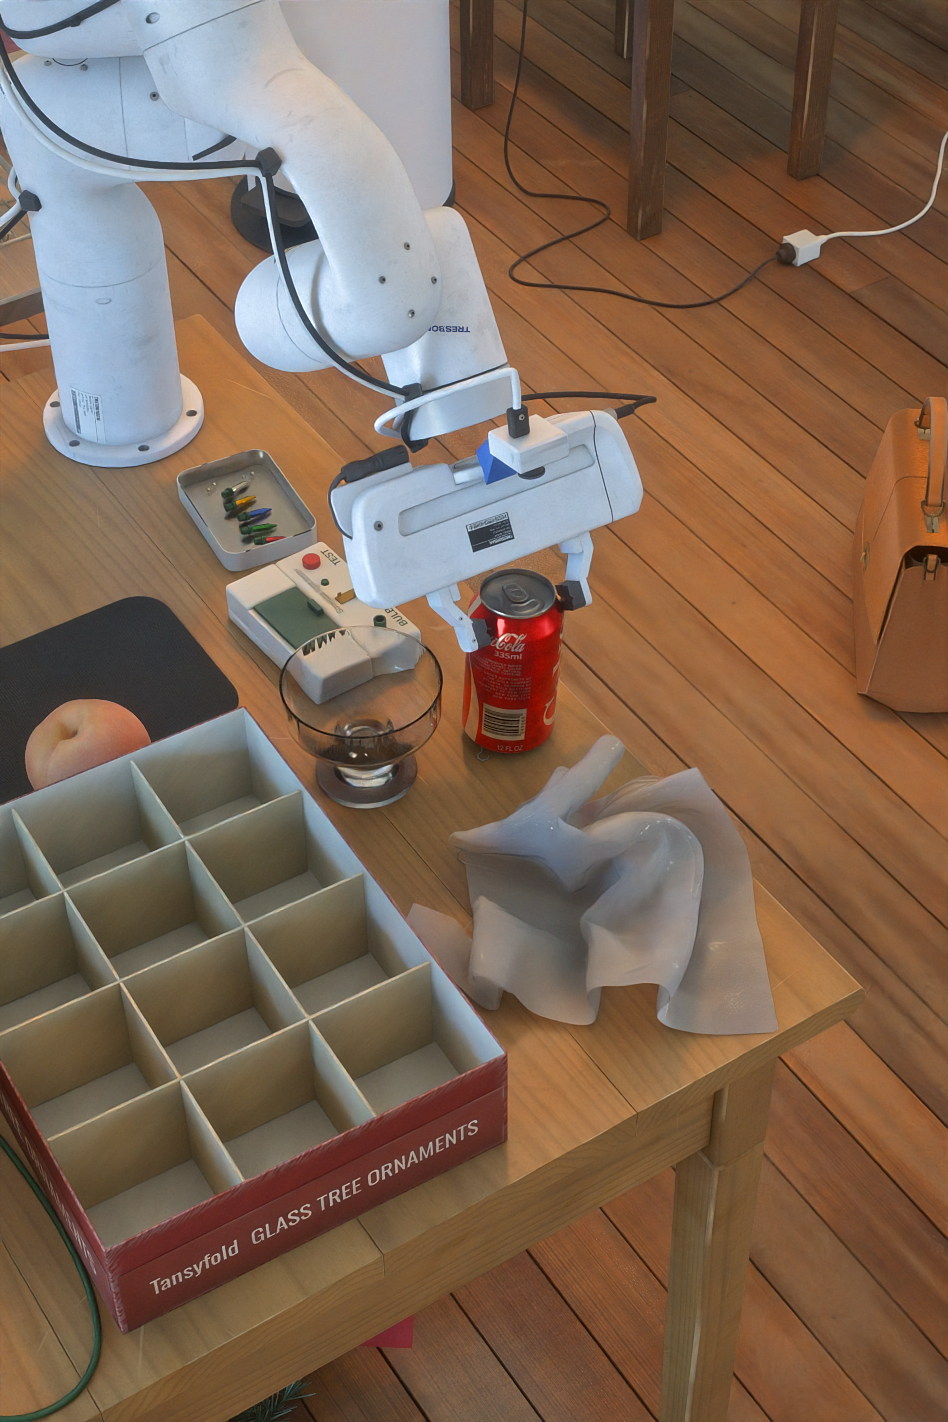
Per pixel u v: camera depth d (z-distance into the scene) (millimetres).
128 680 1567
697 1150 1475
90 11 1472
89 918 1354
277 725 1536
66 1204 1204
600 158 3434
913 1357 1985
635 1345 1996
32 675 1571
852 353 3065
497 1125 1274
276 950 1336
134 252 1637
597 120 3515
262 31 1284
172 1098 1236
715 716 2564
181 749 1426
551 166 3419
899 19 3739
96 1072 1317
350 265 1272
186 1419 1314
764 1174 2123
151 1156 1259
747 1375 1974
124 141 1563
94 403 1717
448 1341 2001
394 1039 1314
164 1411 1295
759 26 3727
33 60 1564
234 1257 1214
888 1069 2208
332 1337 1353
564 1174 1300
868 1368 1978
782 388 3009
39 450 1758
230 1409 1336
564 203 3344
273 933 1325
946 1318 2012
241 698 1556
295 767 1507
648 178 3202
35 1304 1219
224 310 3154
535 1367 1982
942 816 2449
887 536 2518
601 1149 1307
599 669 2622
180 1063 1330
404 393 1367
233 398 1803
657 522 2812
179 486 1698
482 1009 1360
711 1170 1495
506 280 3200
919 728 2546
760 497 2845
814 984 1371
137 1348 1199
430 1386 1970
